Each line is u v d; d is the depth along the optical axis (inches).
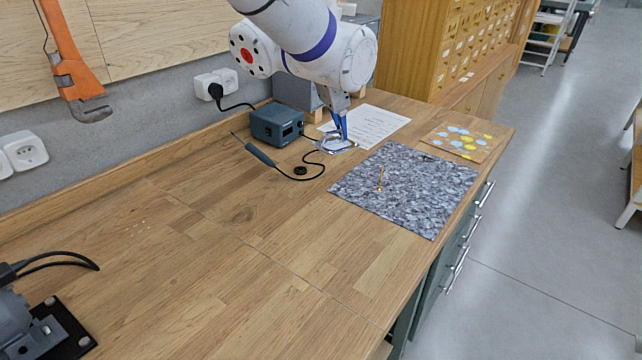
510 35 148.05
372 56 22.38
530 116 139.65
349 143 37.07
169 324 24.42
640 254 80.90
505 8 92.86
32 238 30.37
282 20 17.13
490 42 96.65
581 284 73.32
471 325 64.79
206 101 43.29
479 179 40.06
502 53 104.12
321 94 33.10
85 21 28.92
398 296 26.96
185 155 41.39
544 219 89.59
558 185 101.95
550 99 154.78
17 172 30.15
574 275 75.20
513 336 63.33
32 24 26.29
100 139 34.72
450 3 61.92
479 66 93.33
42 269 27.78
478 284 72.36
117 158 36.84
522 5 141.04
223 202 35.16
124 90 34.84
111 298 25.91
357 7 61.88
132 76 33.64
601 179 105.29
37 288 26.37
